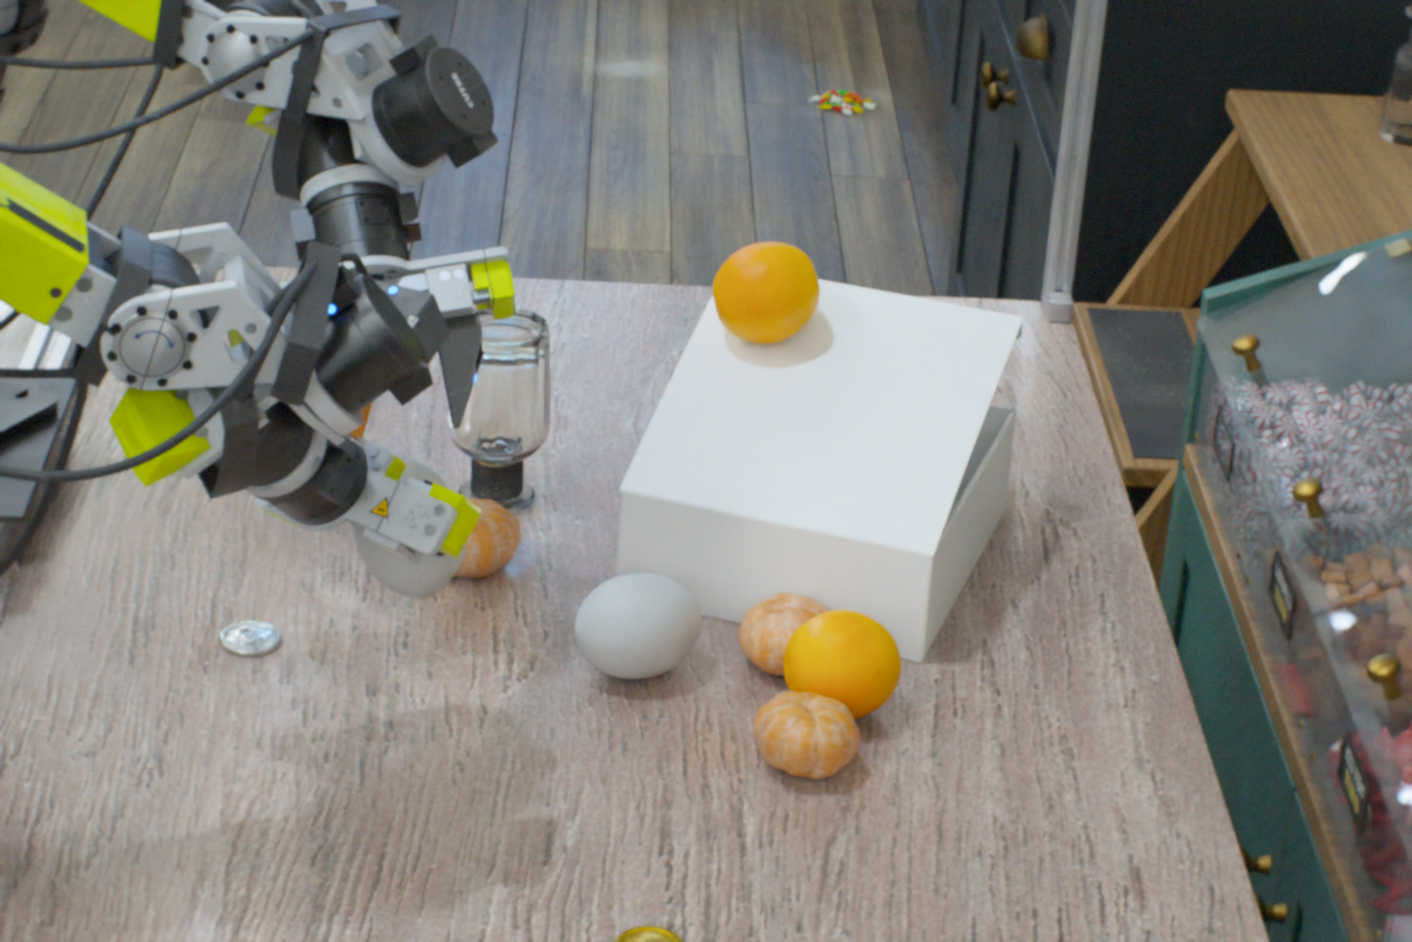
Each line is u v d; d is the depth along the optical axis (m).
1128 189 3.173
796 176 4.711
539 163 4.699
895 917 1.583
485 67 5.085
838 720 1.685
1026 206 3.422
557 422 2.091
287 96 1.680
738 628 1.847
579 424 2.090
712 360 1.909
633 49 5.212
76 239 1.427
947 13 4.740
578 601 1.866
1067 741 1.751
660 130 4.861
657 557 1.851
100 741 1.692
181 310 1.426
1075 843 1.655
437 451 2.040
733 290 1.881
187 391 1.481
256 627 1.808
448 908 1.567
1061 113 3.139
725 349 1.916
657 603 1.754
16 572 1.858
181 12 1.688
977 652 1.837
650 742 1.724
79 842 1.602
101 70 4.965
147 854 1.595
